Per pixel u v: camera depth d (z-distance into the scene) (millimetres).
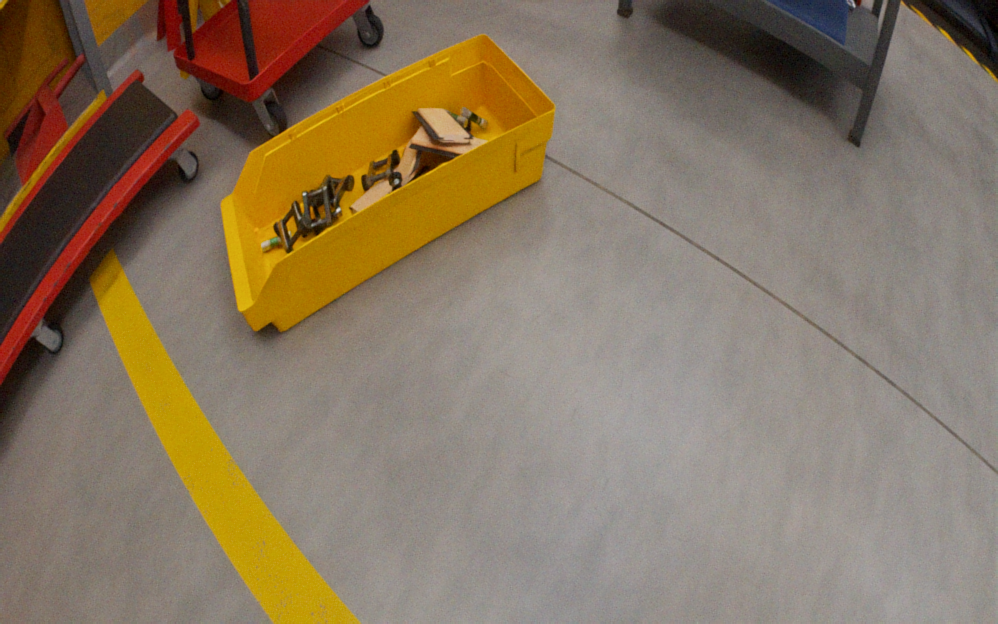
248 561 534
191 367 671
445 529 563
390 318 708
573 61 1016
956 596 450
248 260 690
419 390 652
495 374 662
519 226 787
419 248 770
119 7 1162
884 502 539
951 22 1394
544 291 725
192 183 884
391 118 846
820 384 635
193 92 1067
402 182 770
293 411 637
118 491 564
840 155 883
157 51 1240
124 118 851
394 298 725
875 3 977
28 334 592
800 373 645
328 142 801
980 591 442
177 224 828
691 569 528
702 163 857
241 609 504
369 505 576
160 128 812
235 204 740
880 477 557
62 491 552
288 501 576
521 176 800
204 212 838
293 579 527
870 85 811
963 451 555
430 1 1178
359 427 627
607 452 605
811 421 608
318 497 580
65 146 854
